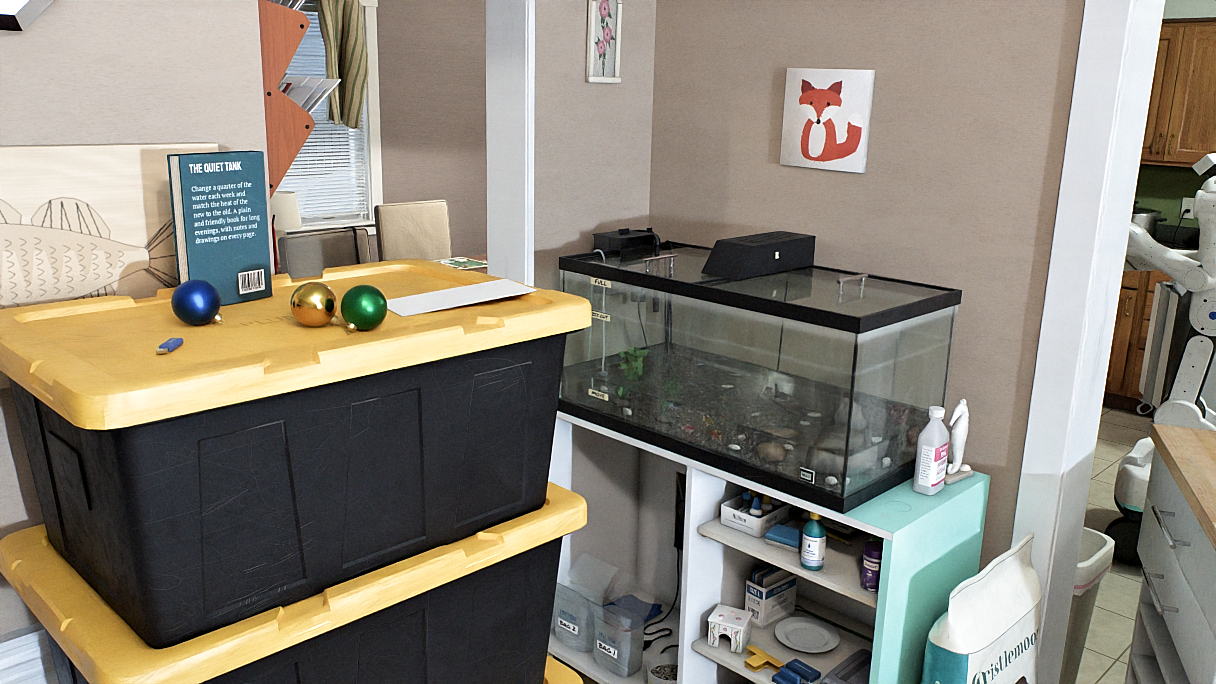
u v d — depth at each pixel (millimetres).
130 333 1360
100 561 1293
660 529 3162
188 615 1216
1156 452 2467
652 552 3206
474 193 6881
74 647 1222
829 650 2522
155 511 1149
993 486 2404
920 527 2112
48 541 1488
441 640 1510
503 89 2692
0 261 1433
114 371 1185
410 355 1325
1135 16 2028
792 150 2637
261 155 1551
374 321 1386
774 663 2427
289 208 5623
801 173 2651
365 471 1358
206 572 1223
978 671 2057
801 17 2574
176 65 1570
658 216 3044
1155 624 2470
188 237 1466
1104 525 4074
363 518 1377
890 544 2032
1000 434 2370
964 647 2034
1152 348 4812
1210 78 5194
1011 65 2213
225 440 1193
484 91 6774
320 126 5973
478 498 1529
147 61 1538
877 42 2434
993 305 2331
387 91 6239
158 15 1537
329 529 1335
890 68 2420
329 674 1370
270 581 1294
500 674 1637
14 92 1418
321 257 4303
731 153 2806
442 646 1515
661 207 3029
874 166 2494
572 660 2864
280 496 1270
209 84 1613
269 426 1231
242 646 1228
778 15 2623
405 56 6283
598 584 3149
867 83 2449
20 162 1425
